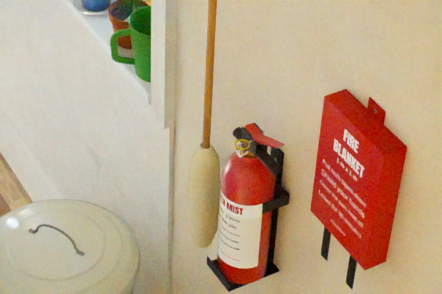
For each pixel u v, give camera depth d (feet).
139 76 8.931
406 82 5.868
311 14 6.477
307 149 6.996
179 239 9.314
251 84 7.381
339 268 7.099
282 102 7.092
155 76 8.581
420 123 5.870
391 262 6.535
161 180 9.154
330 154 6.461
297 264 7.589
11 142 12.594
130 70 9.030
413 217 6.193
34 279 9.106
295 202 7.346
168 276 9.723
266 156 7.033
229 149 7.967
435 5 5.461
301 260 7.520
